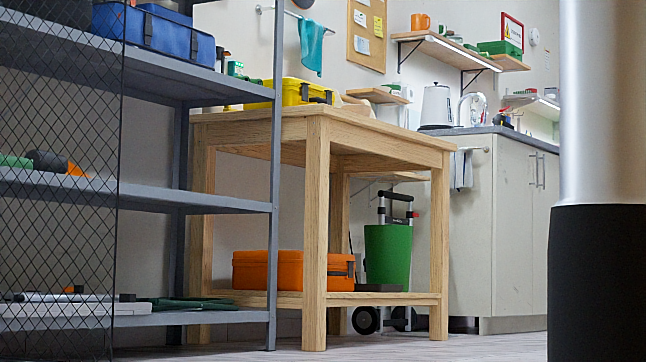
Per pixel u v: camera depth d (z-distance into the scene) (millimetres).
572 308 229
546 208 4934
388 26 4728
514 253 4554
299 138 3219
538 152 4863
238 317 2966
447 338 3918
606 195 230
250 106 3326
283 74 3965
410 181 4497
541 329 4994
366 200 4497
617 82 232
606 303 225
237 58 3711
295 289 3267
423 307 4523
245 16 3762
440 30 4905
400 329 4489
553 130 6635
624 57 232
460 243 4459
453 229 4483
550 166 5003
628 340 223
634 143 230
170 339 3310
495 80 5830
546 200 4938
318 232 3148
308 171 3188
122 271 3161
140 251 3234
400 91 4558
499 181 4430
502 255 4432
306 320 3140
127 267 3181
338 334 4112
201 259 3374
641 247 225
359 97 4444
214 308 2967
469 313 4407
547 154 4971
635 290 224
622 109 231
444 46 4876
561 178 241
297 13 4066
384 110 4668
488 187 4416
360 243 4439
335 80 4302
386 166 4073
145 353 2902
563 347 231
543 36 6552
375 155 4104
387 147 3562
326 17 4256
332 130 3248
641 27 234
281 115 3234
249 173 3752
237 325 3639
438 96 4663
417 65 4975
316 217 3156
